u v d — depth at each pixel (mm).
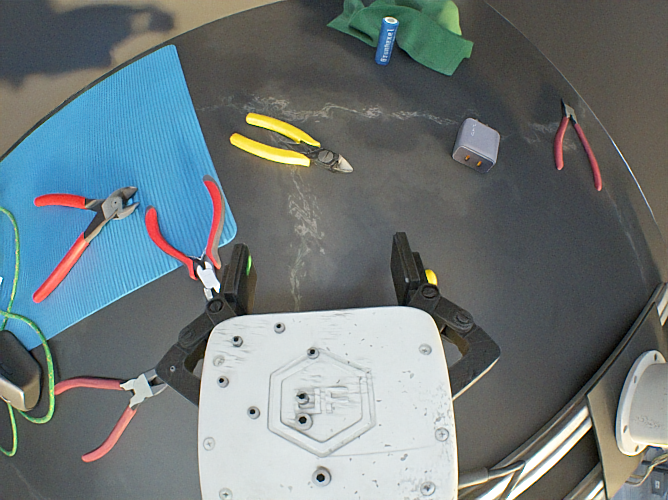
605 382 211
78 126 297
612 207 306
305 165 289
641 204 315
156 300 251
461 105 325
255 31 348
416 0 318
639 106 260
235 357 118
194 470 213
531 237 285
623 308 270
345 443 93
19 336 223
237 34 346
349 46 343
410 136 307
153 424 221
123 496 194
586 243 288
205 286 257
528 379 247
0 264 242
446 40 328
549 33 344
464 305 263
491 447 229
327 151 285
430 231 280
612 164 328
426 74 336
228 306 153
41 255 251
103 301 244
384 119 311
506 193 296
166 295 253
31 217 261
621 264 285
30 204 266
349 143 300
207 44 339
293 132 289
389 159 298
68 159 284
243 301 169
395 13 313
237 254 176
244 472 85
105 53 297
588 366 250
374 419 98
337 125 306
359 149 299
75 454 199
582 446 225
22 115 270
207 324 152
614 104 305
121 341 239
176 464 212
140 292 252
